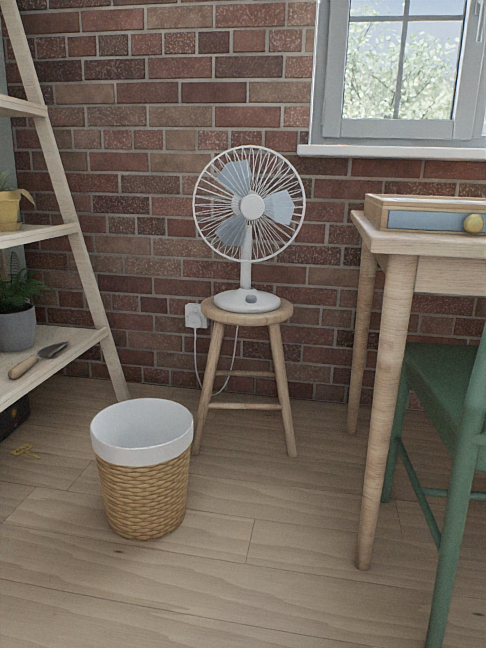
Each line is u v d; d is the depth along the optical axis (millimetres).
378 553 1079
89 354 1939
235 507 1222
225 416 1687
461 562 1055
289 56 1485
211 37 1508
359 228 1037
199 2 1487
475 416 717
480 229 810
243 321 1335
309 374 1793
